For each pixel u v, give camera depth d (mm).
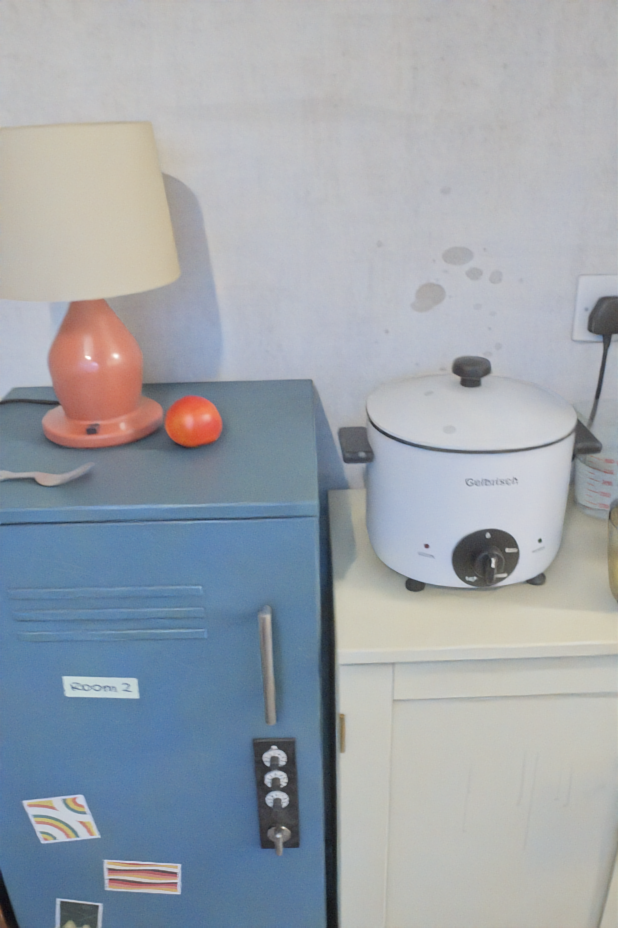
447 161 930
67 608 759
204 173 932
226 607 761
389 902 958
